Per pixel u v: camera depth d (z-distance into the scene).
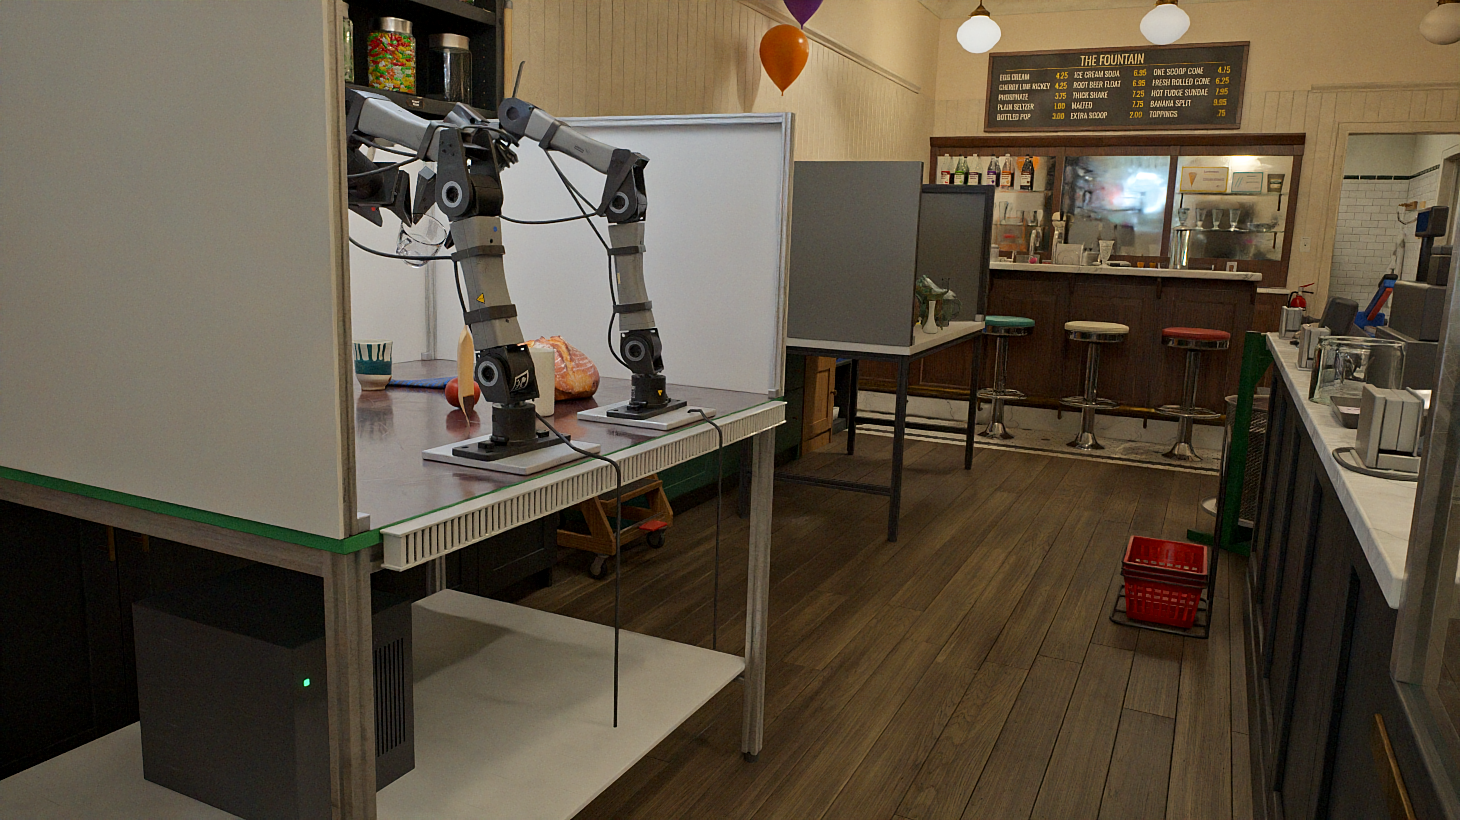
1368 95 7.321
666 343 2.289
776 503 4.516
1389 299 10.704
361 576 1.141
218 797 1.635
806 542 3.954
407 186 1.720
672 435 1.731
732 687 2.666
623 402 1.956
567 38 3.904
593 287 2.354
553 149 1.854
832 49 6.386
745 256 2.174
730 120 2.125
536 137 1.802
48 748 1.945
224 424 1.150
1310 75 7.459
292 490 1.115
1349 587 1.276
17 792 1.669
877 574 3.605
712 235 2.201
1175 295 6.055
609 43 4.164
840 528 4.160
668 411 1.870
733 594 3.355
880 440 6.011
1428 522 0.790
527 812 1.661
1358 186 10.994
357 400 1.951
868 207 3.829
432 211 2.524
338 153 1.043
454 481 1.359
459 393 1.734
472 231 1.468
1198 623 3.205
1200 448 6.095
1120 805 2.164
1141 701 2.665
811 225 3.933
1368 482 1.167
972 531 4.181
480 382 1.484
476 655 2.261
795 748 2.359
